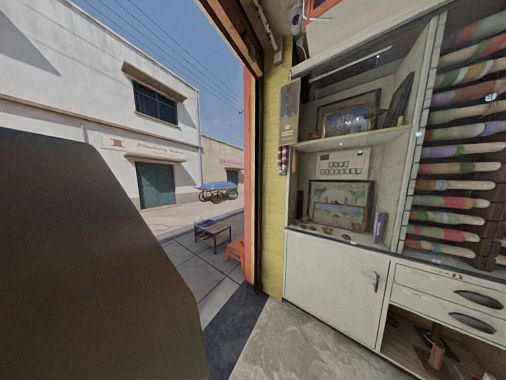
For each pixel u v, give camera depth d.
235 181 7.038
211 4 0.441
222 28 0.516
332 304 0.707
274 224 0.874
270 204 0.875
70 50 2.350
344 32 0.499
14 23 1.929
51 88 2.220
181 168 4.295
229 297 0.949
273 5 0.568
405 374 0.579
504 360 0.500
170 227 2.301
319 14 0.445
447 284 0.463
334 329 0.745
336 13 0.442
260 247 0.947
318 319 0.795
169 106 3.864
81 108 2.500
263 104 0.819
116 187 0.057
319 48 0.561
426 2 0.400
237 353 0.645
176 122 4.095
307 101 0.953
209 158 5.271
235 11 0.552
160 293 0.058
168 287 0.070
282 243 0.854
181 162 4.095
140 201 3.491
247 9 0.582
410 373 0.571
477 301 0.415
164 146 3.794
